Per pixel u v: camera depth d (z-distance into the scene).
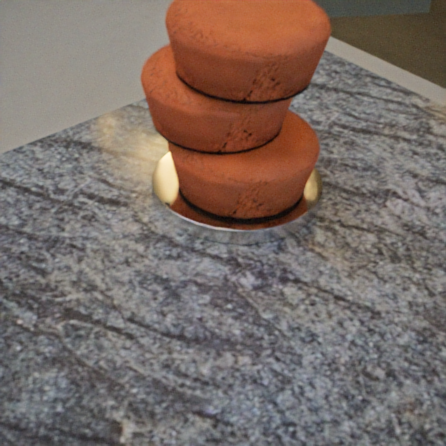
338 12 2.172
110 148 0.561
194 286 0.458
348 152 0.568
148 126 0.585
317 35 0.440
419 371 0.415
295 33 0.434
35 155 0.551
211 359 0.416
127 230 0.494
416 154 0.569
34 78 0.634
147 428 0.382
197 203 0.491
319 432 0.384
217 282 0.461
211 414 0.390
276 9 0.454
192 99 0.454
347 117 0.604
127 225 0.497
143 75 0.478
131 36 0.695
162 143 0.568
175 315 0.440
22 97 0.611
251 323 0.437
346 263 0.477
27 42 0.680
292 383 0.406
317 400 0.398
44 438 0.376
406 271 0.474
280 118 0.478
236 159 0.471
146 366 0.411
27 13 0.722
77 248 0.479
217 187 0.470
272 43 0.427
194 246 0.484
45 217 0.501
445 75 2.402
